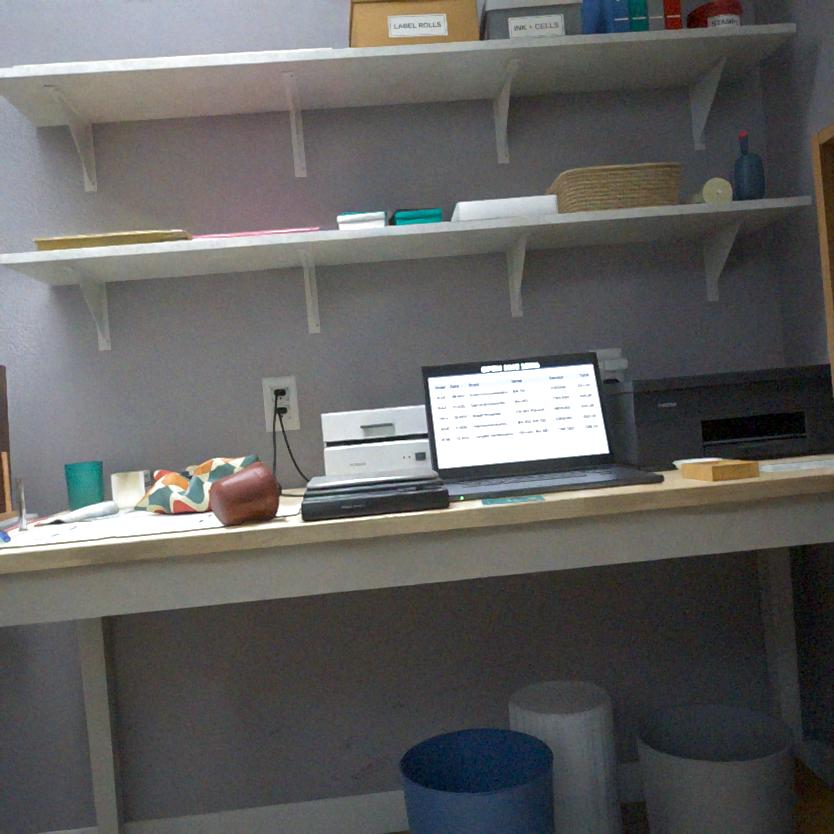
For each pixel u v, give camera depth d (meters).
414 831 1.303
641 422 1.409
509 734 1.456
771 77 1.762
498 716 1.760
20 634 1.693
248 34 1.733
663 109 1.793
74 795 1.698
